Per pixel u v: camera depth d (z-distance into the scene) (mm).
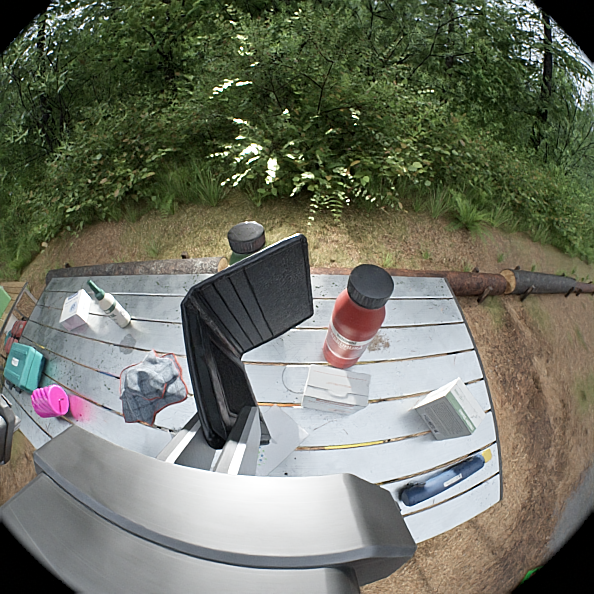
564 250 1619
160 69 2737
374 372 357
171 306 452
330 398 246
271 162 1131
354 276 237
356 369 363
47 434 189
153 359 350
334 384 257
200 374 92
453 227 1586
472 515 134
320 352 387
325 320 432
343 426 298
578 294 1267
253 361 376
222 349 143
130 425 271
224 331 166
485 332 1164
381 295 220
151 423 280
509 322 1195
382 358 374
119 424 267
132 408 282
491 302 1338
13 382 181
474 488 175
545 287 1224
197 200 1798
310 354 385
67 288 489
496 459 197
